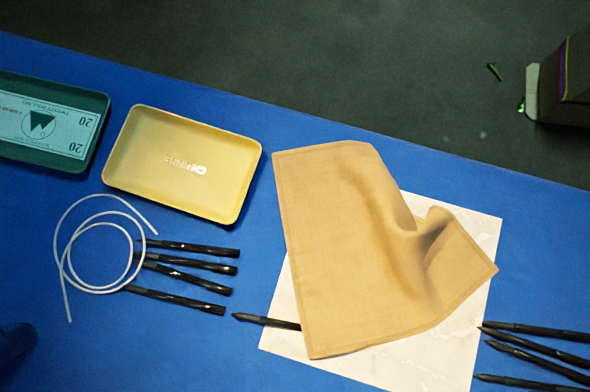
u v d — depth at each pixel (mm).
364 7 1393
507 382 441
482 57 1344
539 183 497
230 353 461
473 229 486
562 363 452
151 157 510
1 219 500
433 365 454
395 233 437
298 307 466
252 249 486
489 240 482
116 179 502
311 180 501
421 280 451
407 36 1366
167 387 455
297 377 454
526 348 457
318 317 461
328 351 449
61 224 497
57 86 523
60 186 507
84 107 526
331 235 486
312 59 1354
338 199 495
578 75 1108
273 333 464
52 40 1388
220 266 473
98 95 519
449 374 452
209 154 509
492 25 1369
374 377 452
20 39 554
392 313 465
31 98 529
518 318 464
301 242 485
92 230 494
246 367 458
